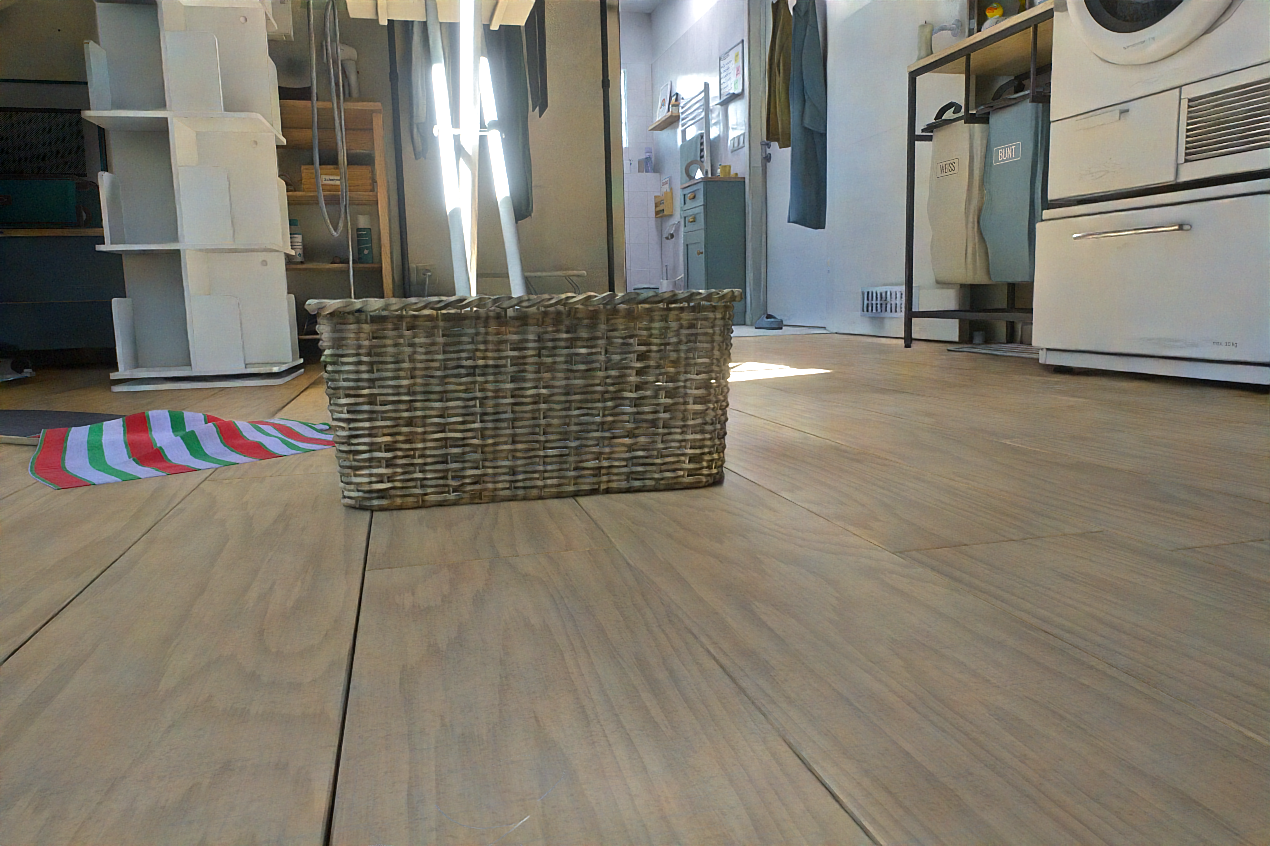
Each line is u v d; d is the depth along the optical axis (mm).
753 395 1733
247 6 2271
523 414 864
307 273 3513
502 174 1446
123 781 378
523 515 823
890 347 3048
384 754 394
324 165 3187
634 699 442
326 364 845
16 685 478
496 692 454
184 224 2147
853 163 3794
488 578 639
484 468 869
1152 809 338
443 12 2103
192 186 2139
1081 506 802
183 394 2054
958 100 3025
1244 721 404
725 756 385
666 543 717
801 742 395
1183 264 1641
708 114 5803
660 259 7219
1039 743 389
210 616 576
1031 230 2459
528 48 3390
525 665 486
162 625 562
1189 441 1112
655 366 883
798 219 4534
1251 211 1505
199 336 2187
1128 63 1728
